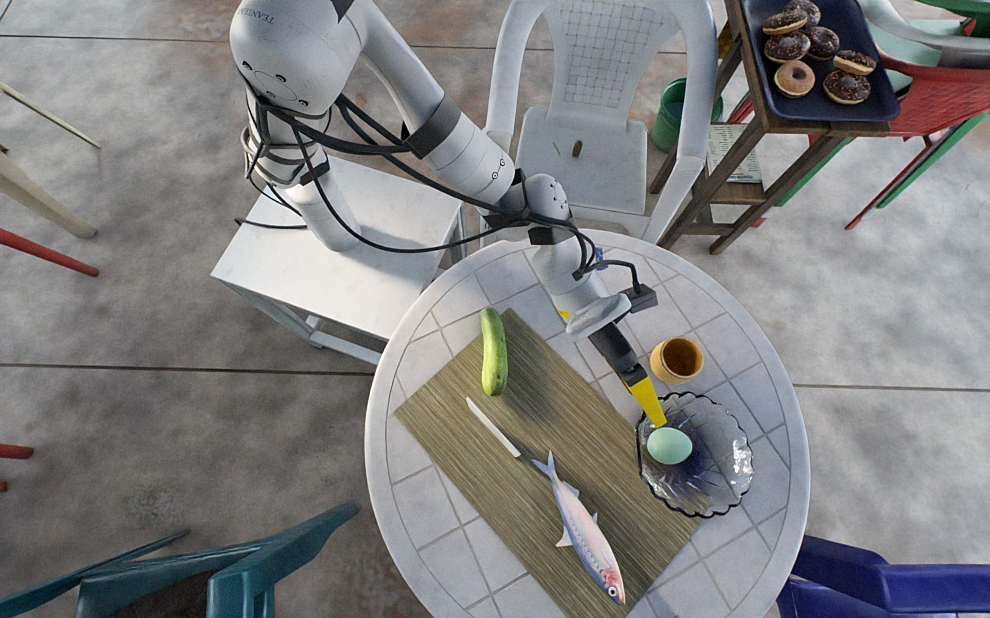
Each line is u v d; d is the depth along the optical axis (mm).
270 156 600
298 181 757
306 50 344
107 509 1386
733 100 1977
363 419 1487
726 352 846
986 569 759
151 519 1377
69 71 2004
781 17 1029
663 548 728
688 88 1121
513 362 834
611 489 759
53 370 1535
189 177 1813
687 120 1098
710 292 889
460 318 866
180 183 1803
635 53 1233
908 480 1435
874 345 1591
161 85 1980
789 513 750
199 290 1642
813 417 1501
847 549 873
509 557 724
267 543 990
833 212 1781
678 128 1707
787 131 1005
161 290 1641
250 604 755
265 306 1157
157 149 1860
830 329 1610
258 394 1513
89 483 1411
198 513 1384
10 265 1671
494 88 1123
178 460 1437
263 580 797
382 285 982
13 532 1362
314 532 1059
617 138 1386
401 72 424
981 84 1057
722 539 736
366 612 1297
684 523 741
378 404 807
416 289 980
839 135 1008
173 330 1588
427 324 860
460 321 863
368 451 780
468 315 869
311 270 993
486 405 806
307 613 1295
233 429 1472
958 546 1370
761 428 799
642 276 899
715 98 1334
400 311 961
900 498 1416
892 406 1516
